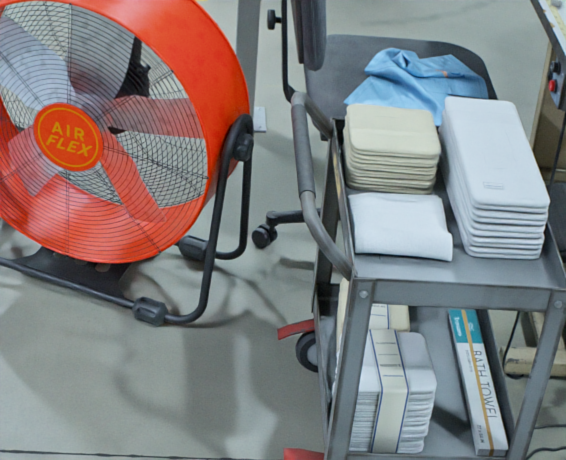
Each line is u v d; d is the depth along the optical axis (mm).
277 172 3339
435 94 2684
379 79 2723
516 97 3686
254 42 3325
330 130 2365
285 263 3053
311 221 2010
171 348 2825
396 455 2309
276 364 2791
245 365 2788
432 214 2193
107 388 2730
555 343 2102
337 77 2736
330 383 2503
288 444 2616
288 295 2965
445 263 2129
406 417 2307
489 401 2445
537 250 2133
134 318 2897
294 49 3851
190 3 2568
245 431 2641
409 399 2279
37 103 2750
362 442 2352
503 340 2863
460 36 3967
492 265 2129
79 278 2938
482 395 2457
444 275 2105
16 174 2976
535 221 2086
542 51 3923
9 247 3087
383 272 2107
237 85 2631
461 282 2028
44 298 2946
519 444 2273
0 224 3156
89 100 2687
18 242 3102
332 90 2694
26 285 2980
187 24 2530
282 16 2631
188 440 2621
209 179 2584
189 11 2553
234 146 2621
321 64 2538
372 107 2318
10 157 2979
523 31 4023
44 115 2648
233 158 2721
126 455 2589
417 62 2769
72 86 2568
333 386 2442
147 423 2655
